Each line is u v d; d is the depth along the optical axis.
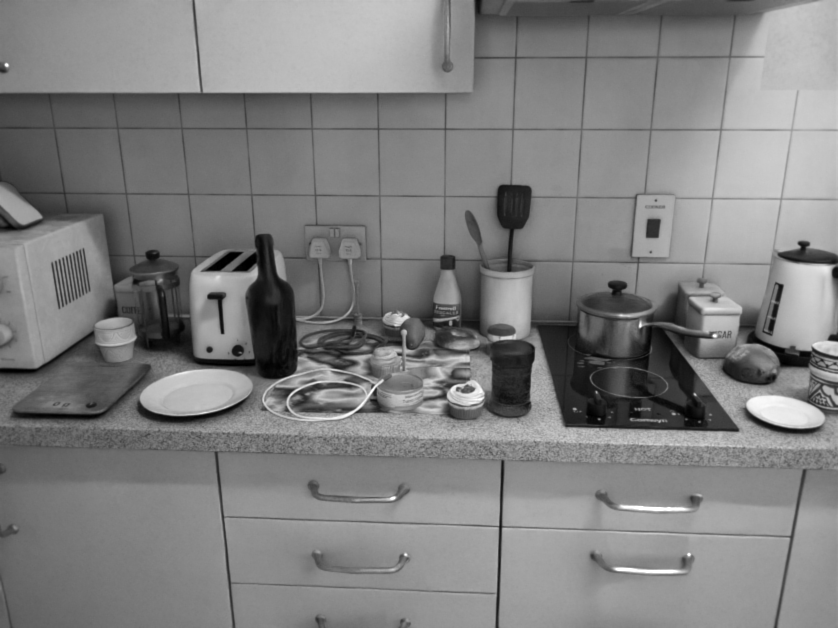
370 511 1.264
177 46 1.288
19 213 1.505
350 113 1.612
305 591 1.326
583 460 1.180
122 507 1.294
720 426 1.207
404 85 1.285
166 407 1.281
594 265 1.685
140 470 1.267
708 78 1.543
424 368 1.433
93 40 1.294
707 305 1.490
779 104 1.550
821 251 1.478
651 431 1.203
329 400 1.318
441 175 1.642
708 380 1.403
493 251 1.690
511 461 1.216
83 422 1.238
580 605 1.298
